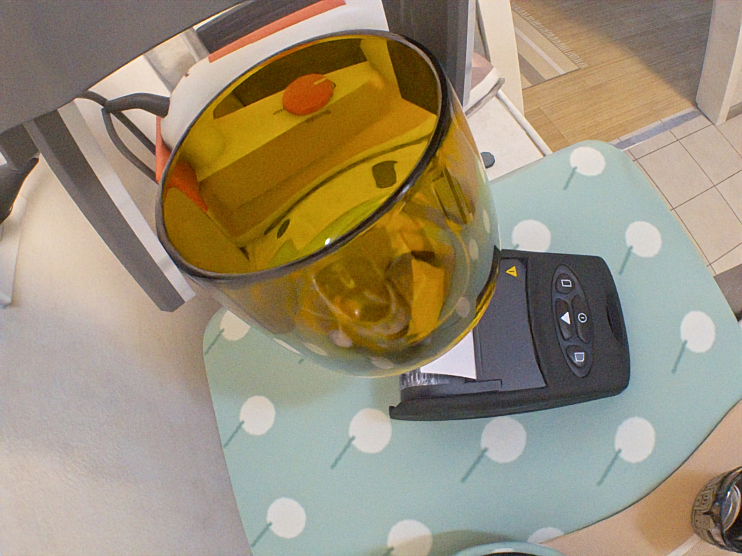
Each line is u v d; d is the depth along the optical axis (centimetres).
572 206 30.2
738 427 20.1
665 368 23.7
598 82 140.0
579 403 24.9
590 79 141.6
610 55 143.6
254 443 30.3
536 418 25.4
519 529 22.9
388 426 28.1
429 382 23.2
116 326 32.6
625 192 29.3
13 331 21.7
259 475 29.2
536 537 22.3
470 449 25.9
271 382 31.9
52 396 22.9
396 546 24.6
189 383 39.3
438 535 24.2
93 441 24.6
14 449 18.0
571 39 152.5
